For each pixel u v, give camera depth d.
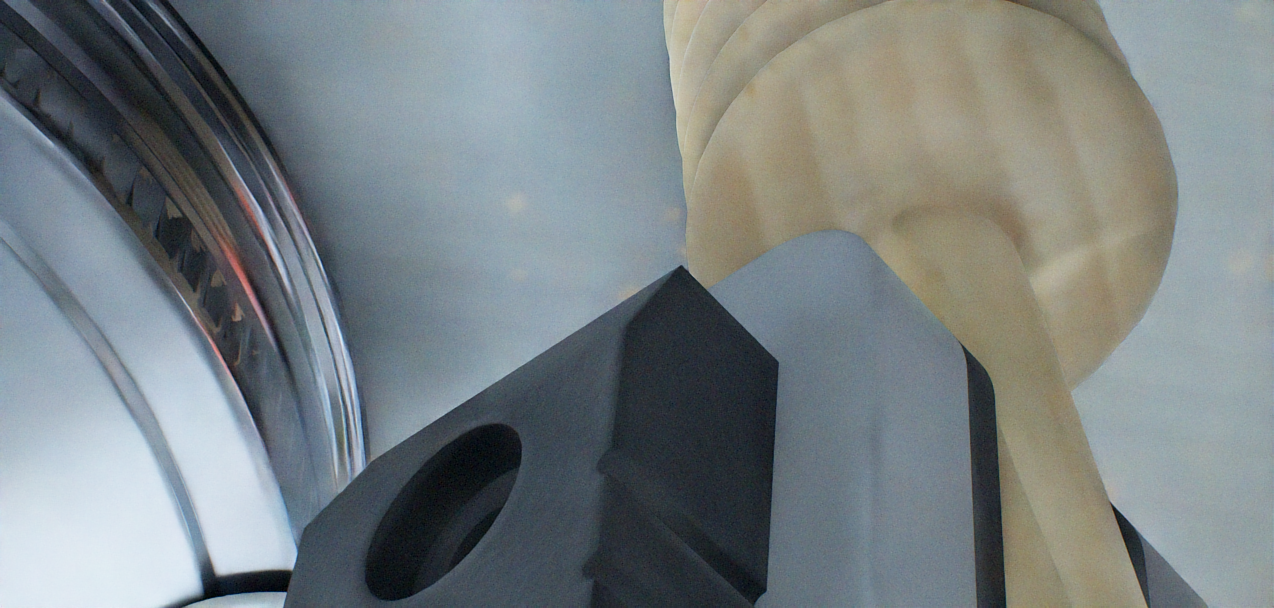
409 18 0.119
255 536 0.114
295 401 0.120
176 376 0.109
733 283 0.083
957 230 0.092
